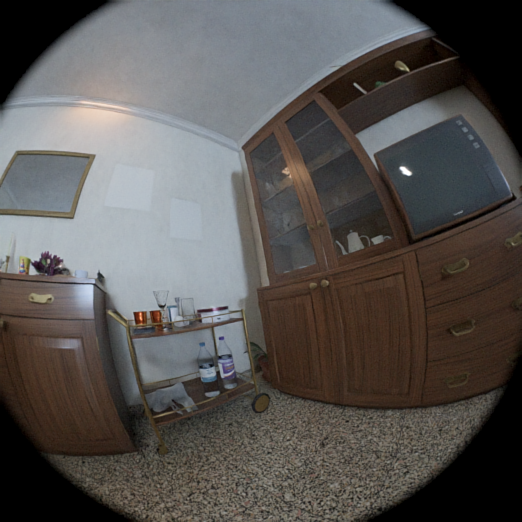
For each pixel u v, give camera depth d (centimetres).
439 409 19.7
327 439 39.6
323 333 71.8
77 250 71.2
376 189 65.2
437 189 34.7
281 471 27.6
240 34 62.5
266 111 158.0
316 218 92.3
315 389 69.6
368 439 29.9
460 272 28.6
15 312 18.1
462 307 26.1
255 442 47.3
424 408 26.8
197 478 23.9
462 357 20.6
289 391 81.3
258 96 136.4
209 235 144.6
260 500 14.3
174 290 111.3
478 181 18.6
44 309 29.3
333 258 83.8
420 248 42.4
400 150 44.4
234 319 87.3
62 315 34.5
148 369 80.9
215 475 26.7
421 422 21.1
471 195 22.7
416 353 37.7
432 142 31.7
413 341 40.0
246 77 111.3
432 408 23.3
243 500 14.5
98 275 73.3
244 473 28.2
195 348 107.2
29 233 45.2
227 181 179.8
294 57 87.5
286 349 87.3
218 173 174.1
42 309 28.6
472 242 24.4
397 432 24.9
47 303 30.9
